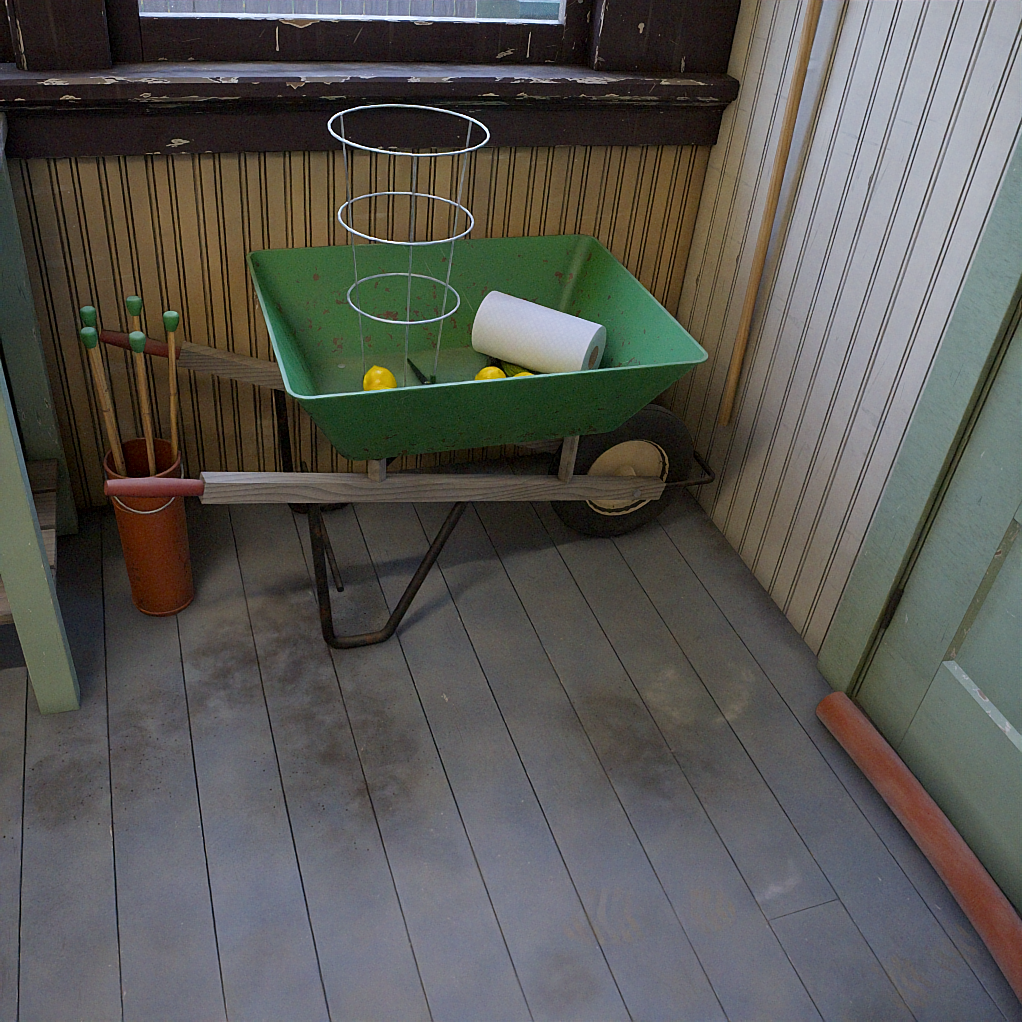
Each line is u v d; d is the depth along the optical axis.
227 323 2.036
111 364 2.004
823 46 1.762
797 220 1.904
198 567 2.064
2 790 1.596
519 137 1.981
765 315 2.047
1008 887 1.595
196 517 2.191
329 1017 1.382
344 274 1.964
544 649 1.975
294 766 1.693
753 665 1.990
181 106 1.729
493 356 1.963
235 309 2.023
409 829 1.617
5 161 1.663
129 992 1.361
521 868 1.579
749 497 2.194
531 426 1.771
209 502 1.602
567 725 1.823
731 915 1.546
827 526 1.939
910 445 1.662
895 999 1.457
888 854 1.661
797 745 1.835
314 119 1.830
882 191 1.671
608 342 1.975
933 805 1.670
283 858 1.552
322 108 1.816
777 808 1.717
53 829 1.550
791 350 1.977
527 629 2.012
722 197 2.139
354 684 1.853
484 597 2.075
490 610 2.046
